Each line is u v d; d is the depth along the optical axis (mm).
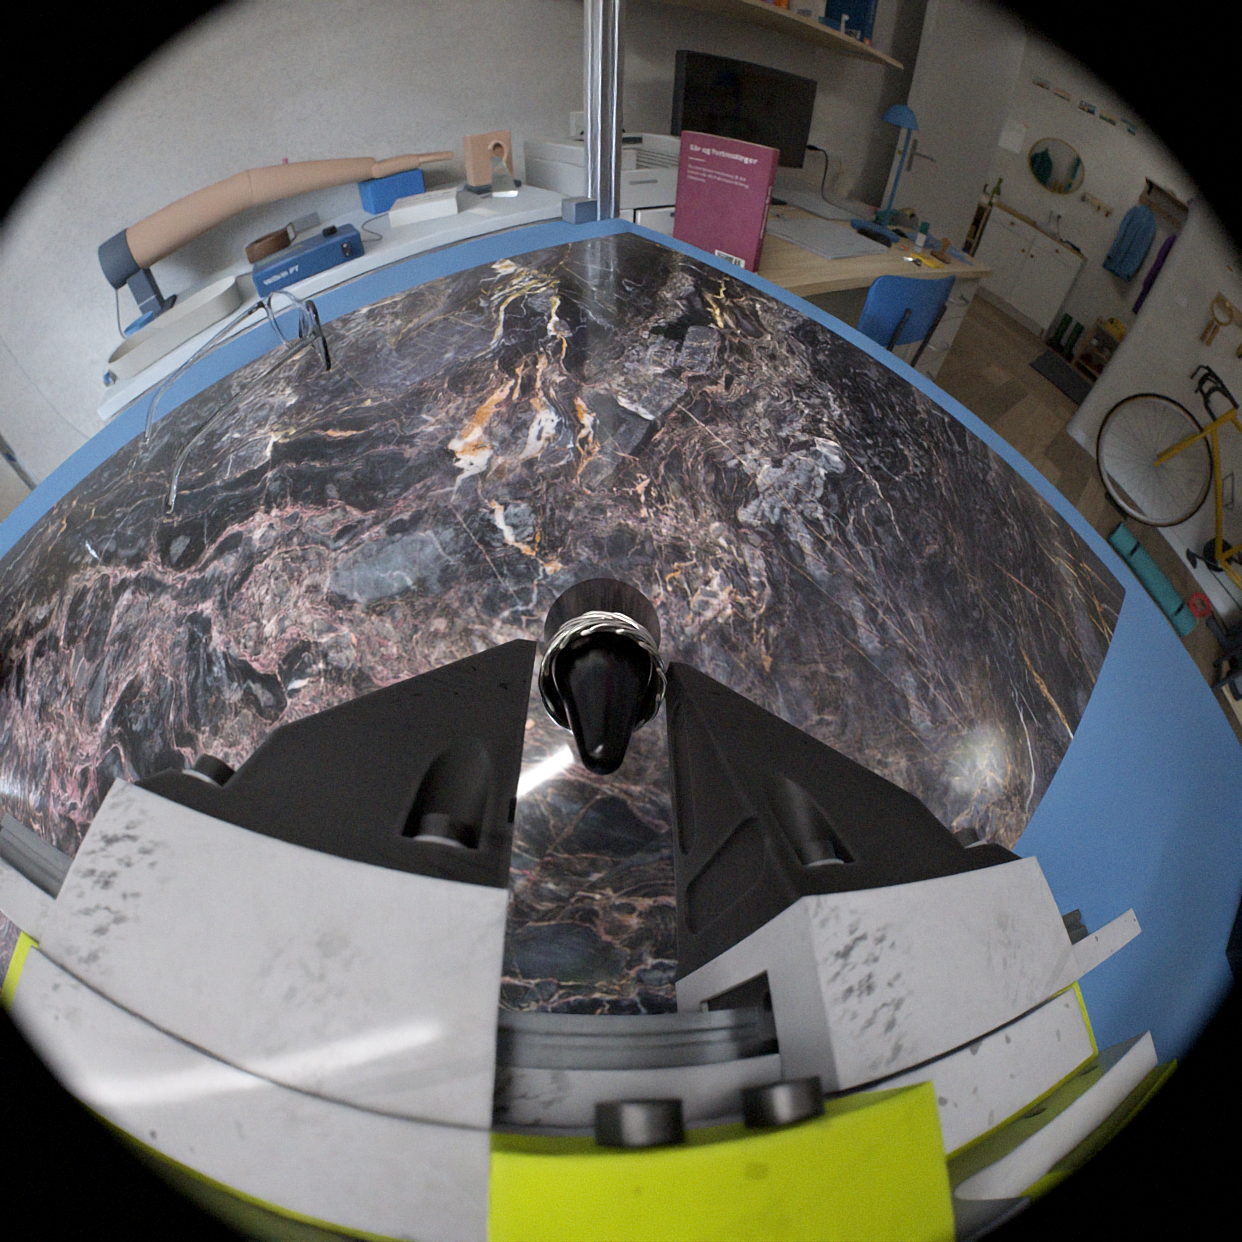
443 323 296
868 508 212
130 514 211
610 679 77
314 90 439
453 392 250
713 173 546
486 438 229
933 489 222
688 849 75
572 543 196
